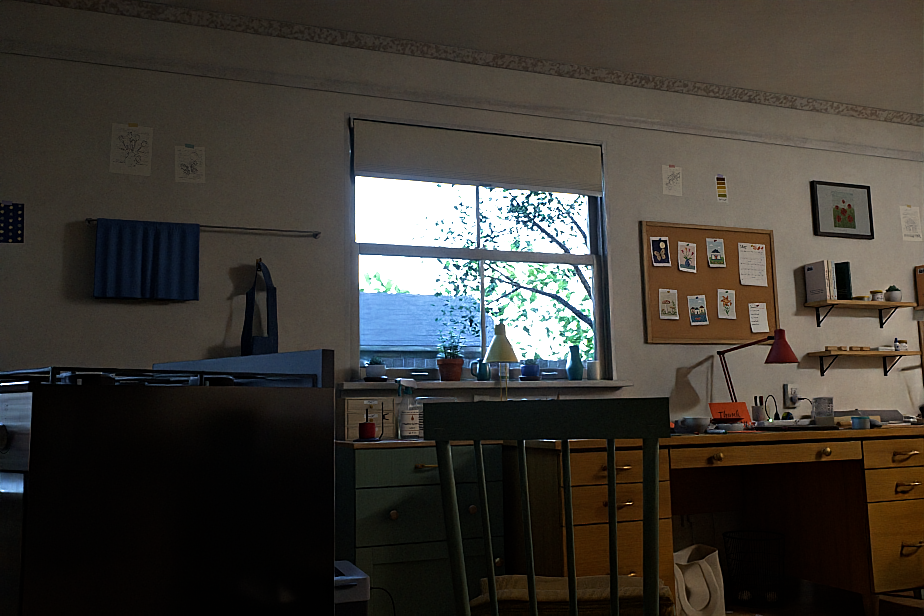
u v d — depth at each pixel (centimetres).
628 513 286.0
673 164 413.8
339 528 310.9
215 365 185.3
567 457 141.6
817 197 441.6
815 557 348.1
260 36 346.8
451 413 146.6
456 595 148.5
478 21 349.7
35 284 304.4
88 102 319.2
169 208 324.8
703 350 405.8
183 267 317.9
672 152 414.6
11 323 300.0
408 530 294.3
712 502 384.5
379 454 294.1
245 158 338.0
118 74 324.5
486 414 144.1
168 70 330.7
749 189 429.0
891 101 452.9
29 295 303.2
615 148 402.8
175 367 194.7
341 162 352.3
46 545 118.5
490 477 307.9
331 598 160.4
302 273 340.2
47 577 118.2
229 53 341.2
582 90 400.3
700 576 329.1
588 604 153.3
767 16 350.5
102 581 124.6
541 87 392.3
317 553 158.7
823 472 345.2
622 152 403.9
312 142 348.9
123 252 310.2
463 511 302.5
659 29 360.6
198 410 140.7
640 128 409.6
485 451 308.5
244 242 333.4
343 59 358.7
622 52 383.2
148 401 133.4
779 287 427.6
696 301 406.5
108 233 309.5
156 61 328.5
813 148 447.5
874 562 321.4
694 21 353.7
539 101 391.0
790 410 419.9
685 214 412.5
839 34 369.1
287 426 155.8
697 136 421.4
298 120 348.0
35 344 301.8
